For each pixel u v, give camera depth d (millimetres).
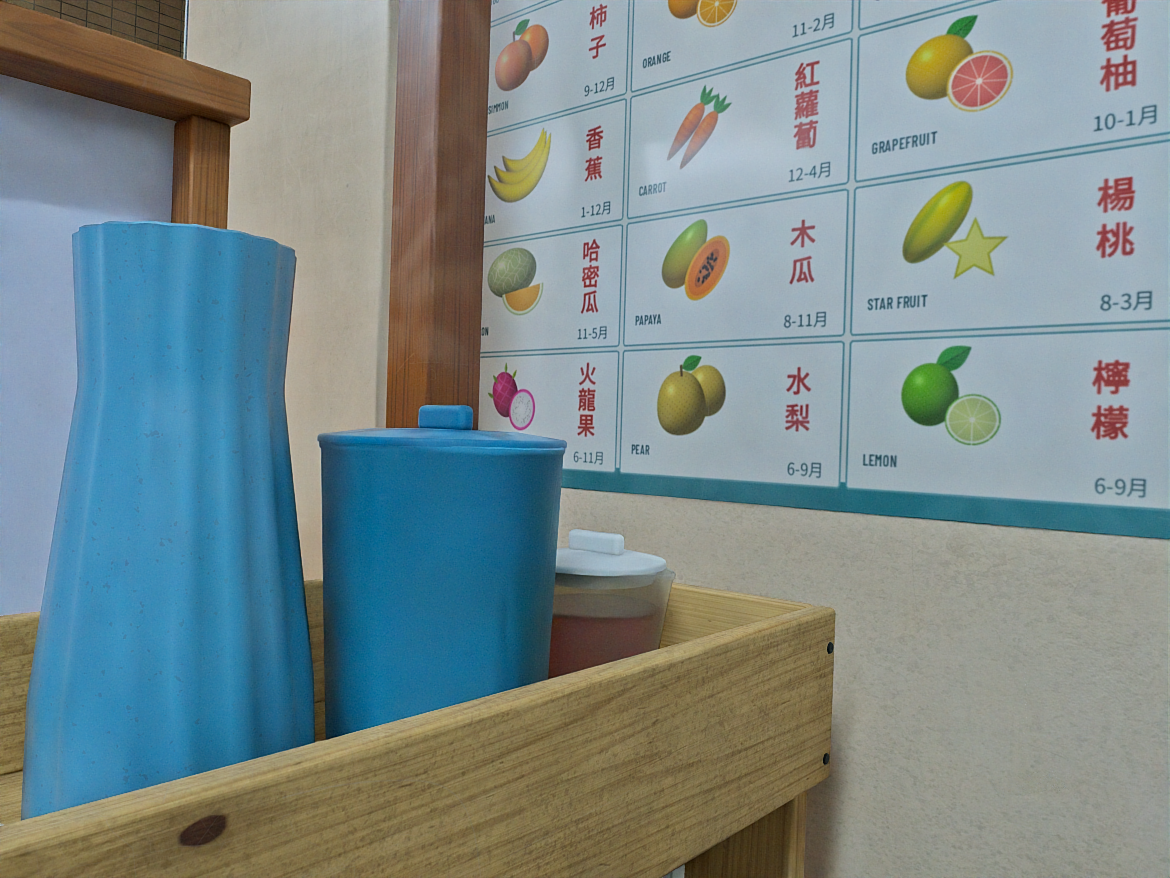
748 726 508
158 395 376
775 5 720
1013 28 602
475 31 790
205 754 370
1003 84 606
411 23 785
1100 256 567
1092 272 569
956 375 625
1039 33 591
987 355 611
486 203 938
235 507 385
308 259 1047
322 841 300
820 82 694
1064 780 576
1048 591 585
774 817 595
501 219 923
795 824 589
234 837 276
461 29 778
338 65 1014
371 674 455
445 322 774
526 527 452
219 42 1197
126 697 360
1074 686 574
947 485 628
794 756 551
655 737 441
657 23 797
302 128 1060
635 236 810
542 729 380
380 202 959
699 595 644
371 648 454
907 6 649
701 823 474
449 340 778
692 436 767
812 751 569
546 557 470
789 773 547
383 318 962
